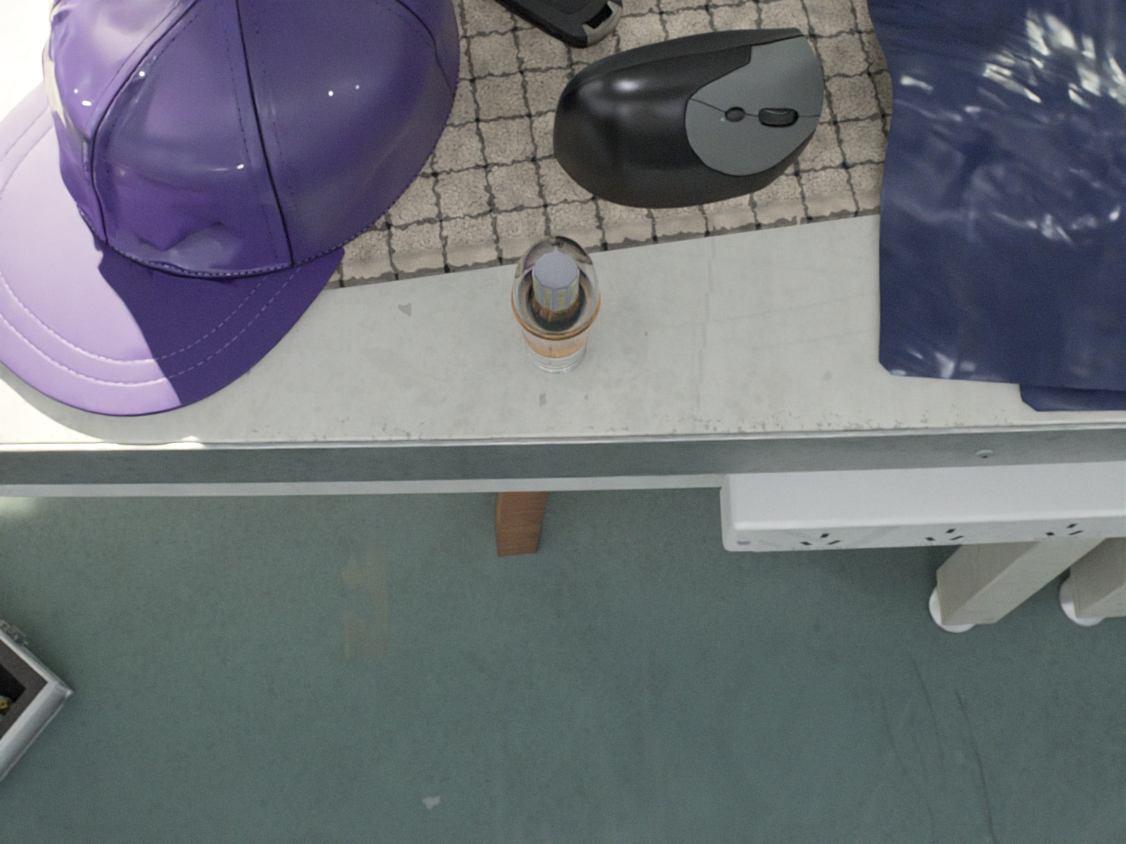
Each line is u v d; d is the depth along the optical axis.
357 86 0.614
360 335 0.665
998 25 0.682
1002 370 0.651
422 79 0.642
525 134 0.695
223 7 0.610
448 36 0.675
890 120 0.698
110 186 0.635
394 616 1.345
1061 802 1.277
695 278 0.674
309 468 0.675
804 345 0.662
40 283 0.667
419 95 0.643
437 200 0.684
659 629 1.339
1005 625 1.335
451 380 0.657
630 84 0.632
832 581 1.352
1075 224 0.672
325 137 0.614
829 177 0.687
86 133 0.611
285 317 0.660
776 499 0.716
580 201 0.683
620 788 1.289
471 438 0.649
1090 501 0.714
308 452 0.653
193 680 1.324
